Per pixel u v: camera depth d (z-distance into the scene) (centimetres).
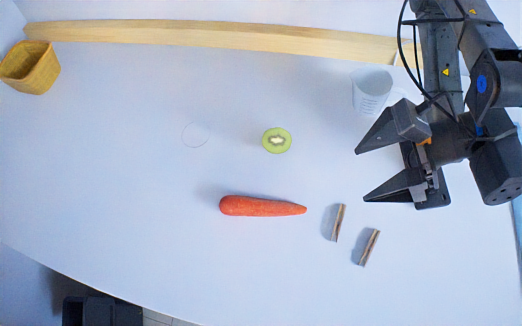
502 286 45.9
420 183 35.6
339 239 52.9
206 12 74.5
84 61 79.1
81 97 71.8
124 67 76.8
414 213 54.9
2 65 69.0
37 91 70.5
